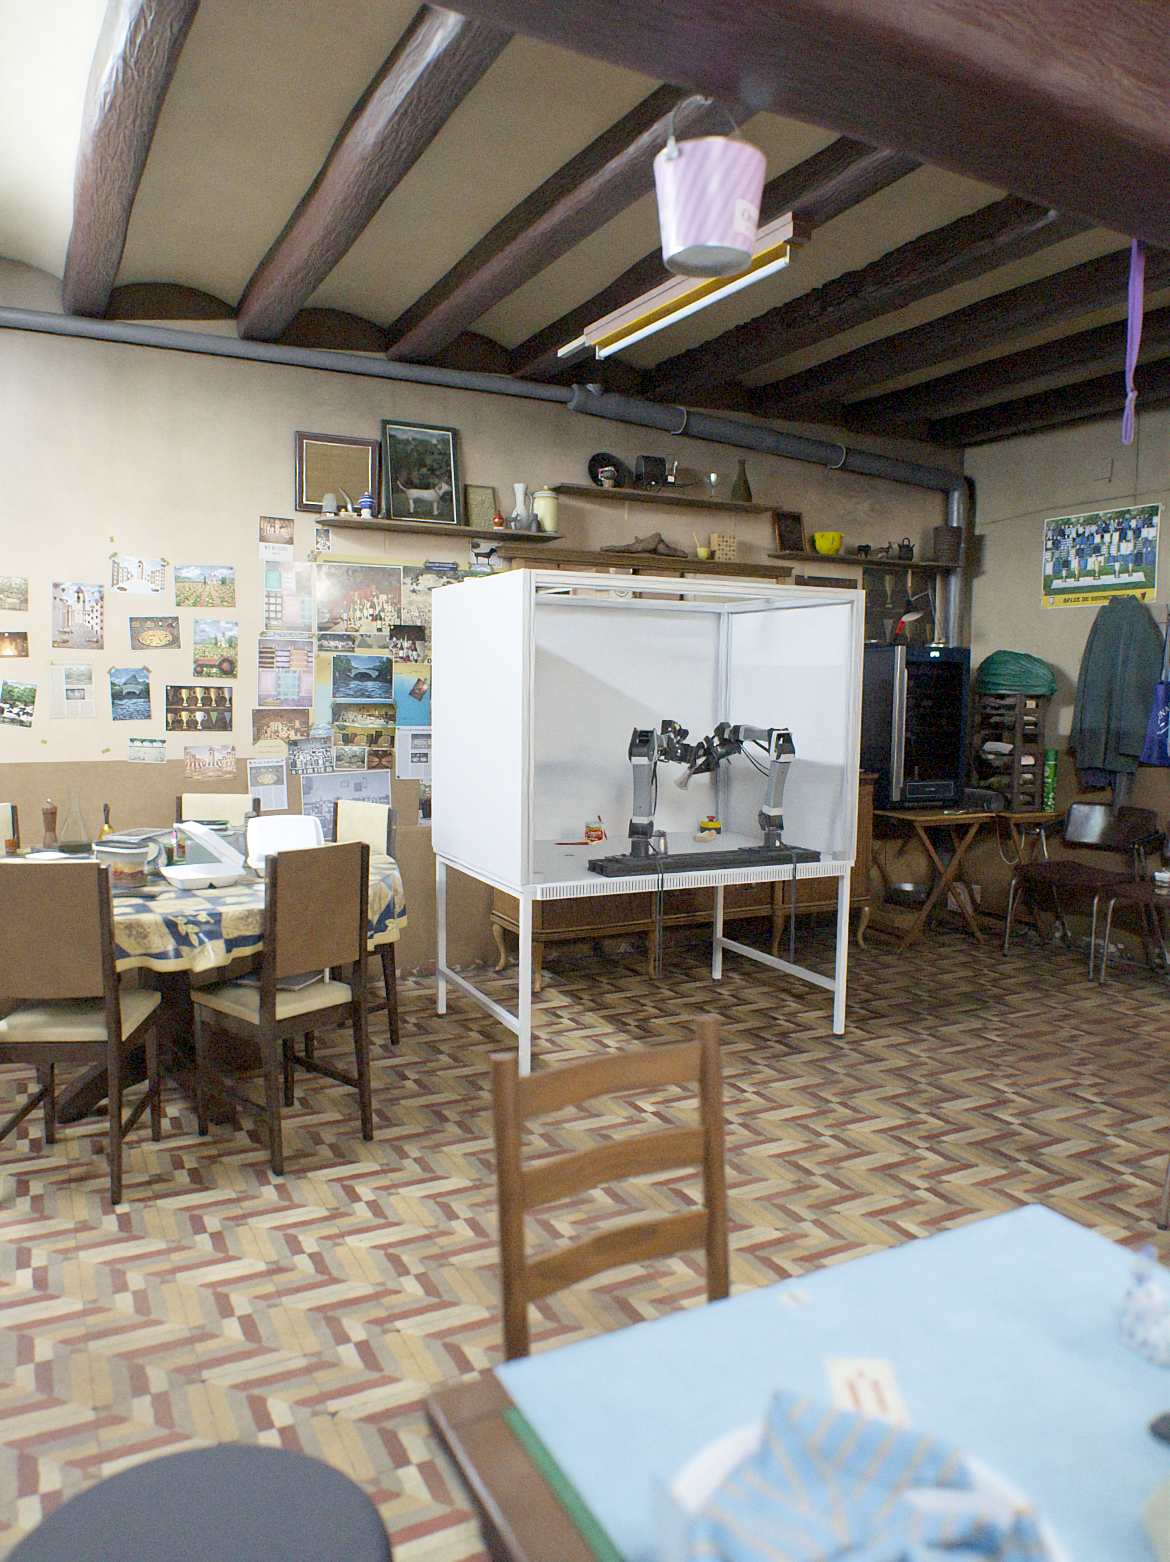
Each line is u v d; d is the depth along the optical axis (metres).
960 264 3.558
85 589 4.305
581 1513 0.828
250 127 3.088
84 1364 2.155
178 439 4.414
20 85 2.850
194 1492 1.206
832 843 4.307
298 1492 1.212
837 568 6.019
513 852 3.627
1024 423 5.701
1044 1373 1.001
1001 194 3.344
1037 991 4.942
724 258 2.081
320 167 3.221
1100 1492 0.848
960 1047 4.164
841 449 5.806
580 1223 2.772
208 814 4.352
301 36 2.636
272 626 4.651
